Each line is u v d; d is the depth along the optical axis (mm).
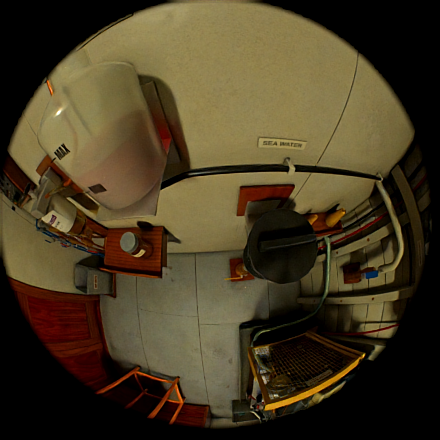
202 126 192
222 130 201
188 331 853
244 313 902
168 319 904
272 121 180
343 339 292
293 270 231
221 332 839
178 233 664
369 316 218
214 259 1118
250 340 725
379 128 99
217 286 1021
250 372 536
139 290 1021
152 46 58
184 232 653
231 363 674
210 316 911
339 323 425
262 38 53
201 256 1136
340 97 98
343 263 577
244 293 977
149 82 109
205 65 99
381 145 135
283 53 68
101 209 152
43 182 146
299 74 92
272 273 234
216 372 625
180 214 475
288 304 885
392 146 109
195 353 744
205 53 82
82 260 892
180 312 934
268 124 186
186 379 571
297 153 240
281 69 94
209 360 703
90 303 843
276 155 250
